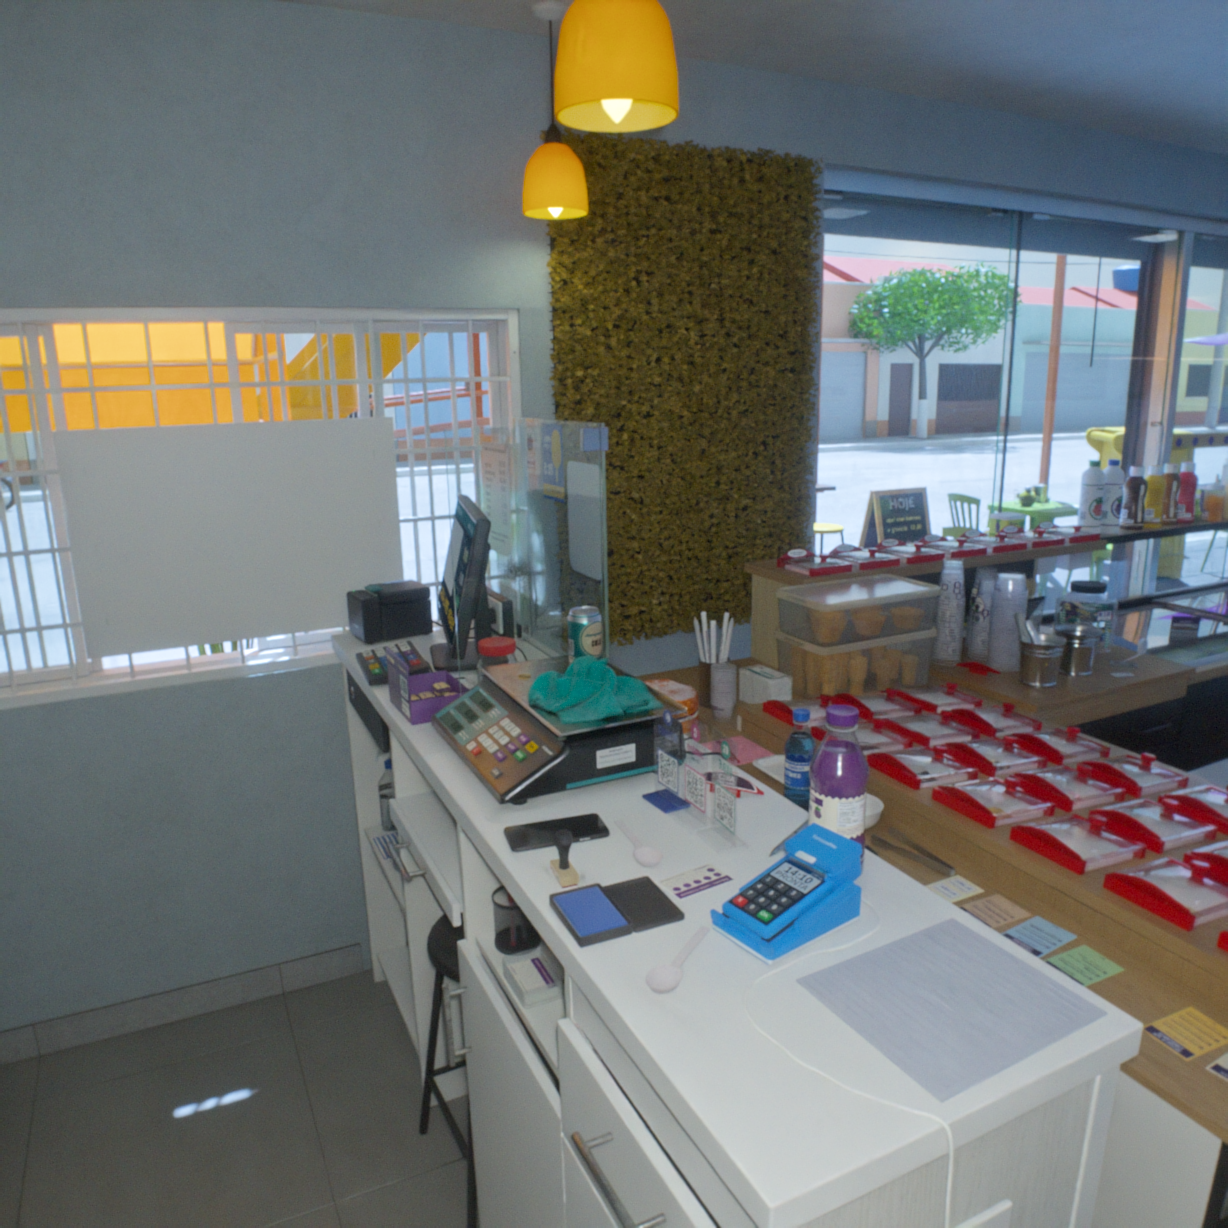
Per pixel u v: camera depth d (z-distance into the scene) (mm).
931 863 1674
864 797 1239
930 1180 869
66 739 2369
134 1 2086
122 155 2147
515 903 1674
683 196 2770
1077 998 1000
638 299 2758
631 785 1577
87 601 2335
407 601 2628
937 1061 913
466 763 1633
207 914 2630
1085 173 3500
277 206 2320
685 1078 904
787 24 2450
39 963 2453
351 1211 2016
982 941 1108
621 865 1315
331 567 2591
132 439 2302
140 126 2149
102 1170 2117
